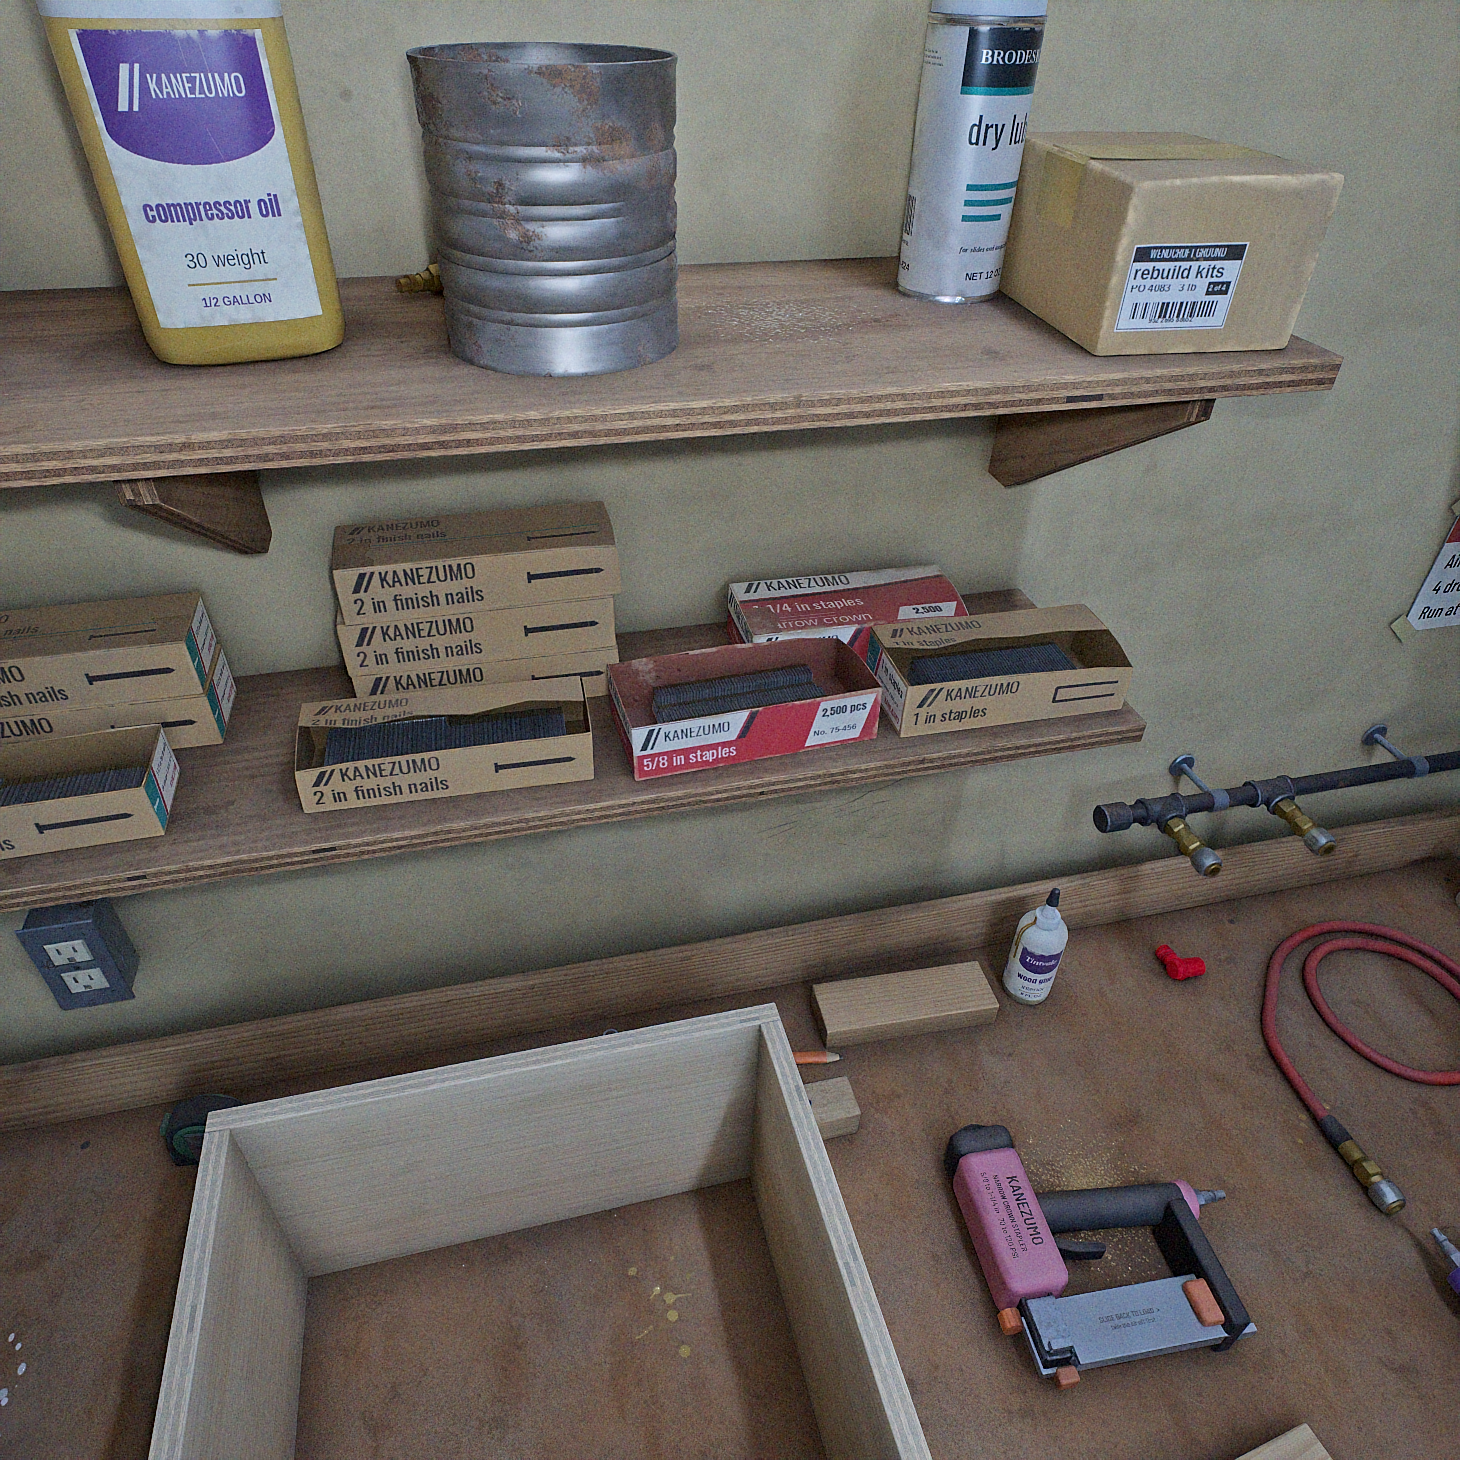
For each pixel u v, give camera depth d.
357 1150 0.807
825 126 0.678
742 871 1.109
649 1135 0.898
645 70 0.456
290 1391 0.811
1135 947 1.229
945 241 0.618
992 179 0.597
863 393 0.512
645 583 0.859
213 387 0.494
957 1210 0.966
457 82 0.445
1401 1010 1.163
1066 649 0.866
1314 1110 1.044
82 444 0.439
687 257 0.708
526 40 0.610
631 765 0.727
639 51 0.522
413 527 0.740
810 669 0.819
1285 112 0.747
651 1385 0.843
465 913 1.045
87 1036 1.022
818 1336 0.774
